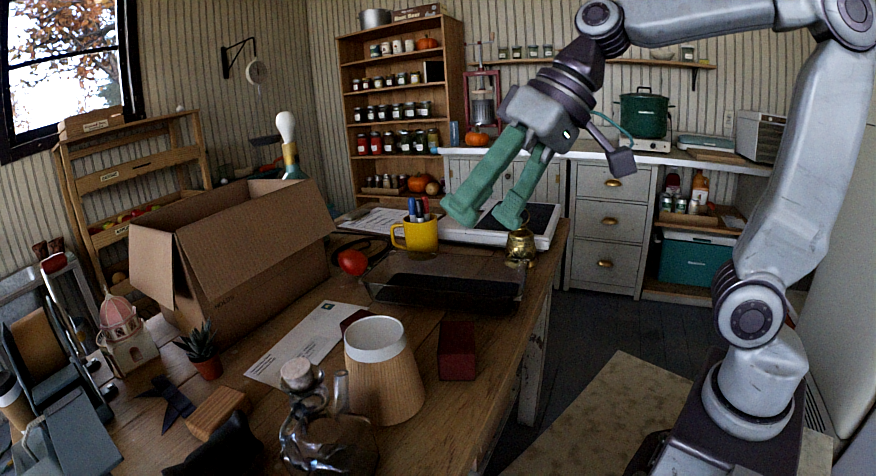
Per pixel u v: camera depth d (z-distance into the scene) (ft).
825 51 0.525
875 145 1.989
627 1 0.845
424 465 1.162
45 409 0.895
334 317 2.112
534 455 1.729
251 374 1.629
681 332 5.582
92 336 4.629
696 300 6.203
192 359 1.532
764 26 0.646
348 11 9.181
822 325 2.979
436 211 3.951
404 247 2.877
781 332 0.862
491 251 2.873
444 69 7.579
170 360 1.705
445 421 1.357
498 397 1.476
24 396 0.970
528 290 2.270
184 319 1.848
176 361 1.701
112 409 1.283
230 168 8.485
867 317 2.062
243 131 8.667
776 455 0.766
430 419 1.371
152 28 5.695
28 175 3.901
